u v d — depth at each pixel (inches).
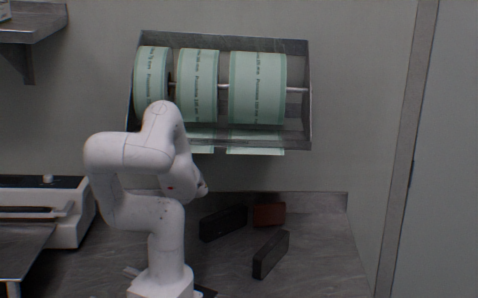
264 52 55.61
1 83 57.28
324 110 63.19
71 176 59.48
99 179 39.55
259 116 53.54
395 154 66.37
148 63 50.86
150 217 43.37
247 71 52.12
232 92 51.71
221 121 62.07
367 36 60.45
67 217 56.13
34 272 52.25
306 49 59.63
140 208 43.50
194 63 51.63
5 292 49.23
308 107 55.86
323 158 65.57
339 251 60.21
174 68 59.04
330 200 67.31
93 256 55.46
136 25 56.79
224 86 55.06
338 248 60.76
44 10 54.77
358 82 62.40
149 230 43.92
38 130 59.73
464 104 65.31
